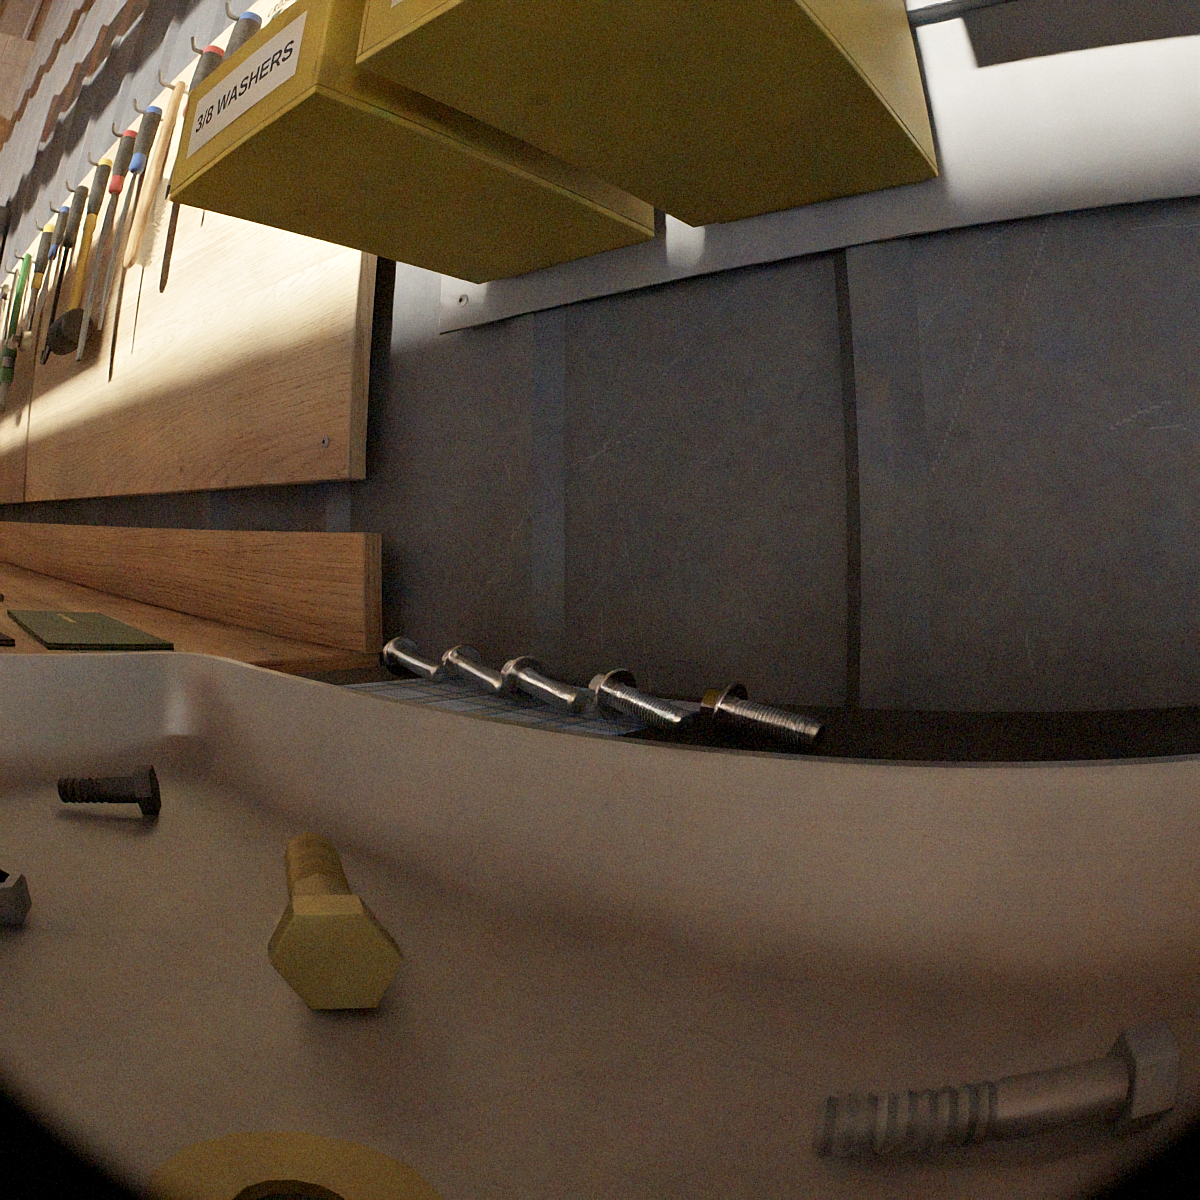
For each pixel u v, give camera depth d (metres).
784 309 0.446
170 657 0.247
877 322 0.396
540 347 0.531
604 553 0.500
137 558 0.862
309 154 0.330
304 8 0.296
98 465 0.980
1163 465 0.318
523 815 0.170
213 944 0.116
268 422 0.680
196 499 0.841
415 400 0.619
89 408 1.032
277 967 0.098
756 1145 0.071
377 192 0.379
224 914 0.130
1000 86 0.358
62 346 1.000
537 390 0.527
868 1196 0.056
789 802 0.141
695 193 0.396
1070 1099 0.056
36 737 0.194
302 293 0.669
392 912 0.145
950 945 0.113
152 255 0.860
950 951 0.112
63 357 1.171
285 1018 0.096
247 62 0.322
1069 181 0.335
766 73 0.280
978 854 0.120
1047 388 0.356
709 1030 0.102
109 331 1.007
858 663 0.385
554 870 0.160
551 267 0.522
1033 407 0.360
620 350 0.509
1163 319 0.322
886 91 0.305
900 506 0.383
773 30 0.250
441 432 0.598
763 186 0.386
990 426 0.372
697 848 0.147
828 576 0.415
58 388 1.172
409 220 0.420
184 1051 0.079
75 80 1.749
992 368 0.374
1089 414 0.343
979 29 0.365
